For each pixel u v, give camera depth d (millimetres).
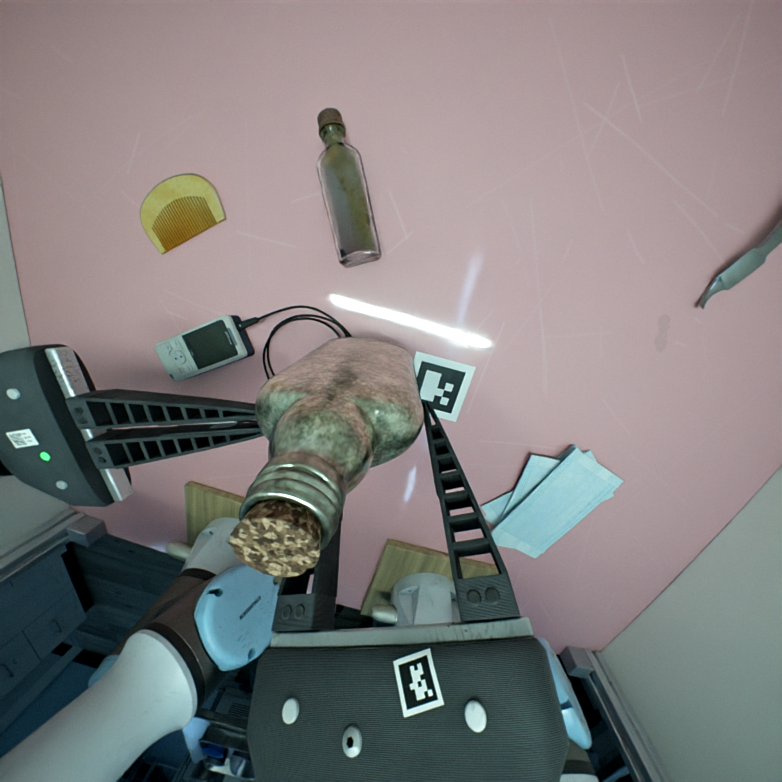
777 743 258
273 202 271
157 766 3778
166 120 250
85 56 234
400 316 302
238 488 407
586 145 233
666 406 312
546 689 62
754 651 299
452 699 64
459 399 330
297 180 262
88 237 295
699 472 339
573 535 390
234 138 252
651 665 399
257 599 255
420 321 302
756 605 310
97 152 263
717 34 197
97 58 234
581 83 218
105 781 140
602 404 318
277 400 104
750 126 215
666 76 210
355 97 235
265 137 251
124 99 245
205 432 142
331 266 289
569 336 294
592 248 262
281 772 65
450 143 242
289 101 239
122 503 444
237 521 406
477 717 60
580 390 314
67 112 252
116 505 447
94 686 167
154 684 175
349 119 241
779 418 305
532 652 68
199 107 245
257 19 218
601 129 228
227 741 667
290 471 65
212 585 237
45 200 283
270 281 299
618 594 428
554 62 214
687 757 322
